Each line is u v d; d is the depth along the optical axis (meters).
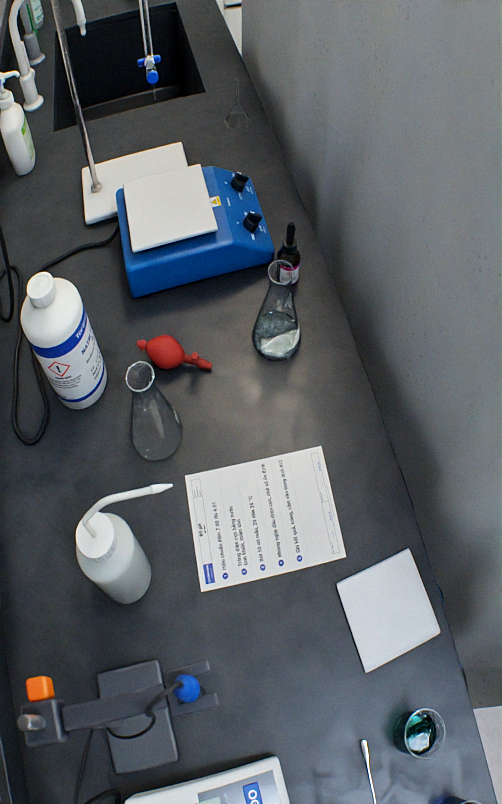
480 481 0.649
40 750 0.613
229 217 0.873
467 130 0.520
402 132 0.660
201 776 0.611
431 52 0.542
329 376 0.842
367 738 0.632
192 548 0.732
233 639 0.684
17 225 0.971
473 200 0.539
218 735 0.633
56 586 0.704
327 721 0.642
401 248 0.760
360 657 0.670
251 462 0.783
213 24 1.275
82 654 0.669
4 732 0.579
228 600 0.705
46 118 1.111
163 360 0.809
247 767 0.587
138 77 1.503
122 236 0.855
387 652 0.671
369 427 0.809
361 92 0.765
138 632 0.684
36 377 0.835
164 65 1.498
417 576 0.712
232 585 0.713
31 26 1.178
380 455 0.791
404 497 0.765
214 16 1.295
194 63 1.212
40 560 0.718
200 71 1.175
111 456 0.784
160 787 0.603
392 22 0.587
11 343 0.861
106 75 1.461
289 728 0.638
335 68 0.790
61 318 0.662
